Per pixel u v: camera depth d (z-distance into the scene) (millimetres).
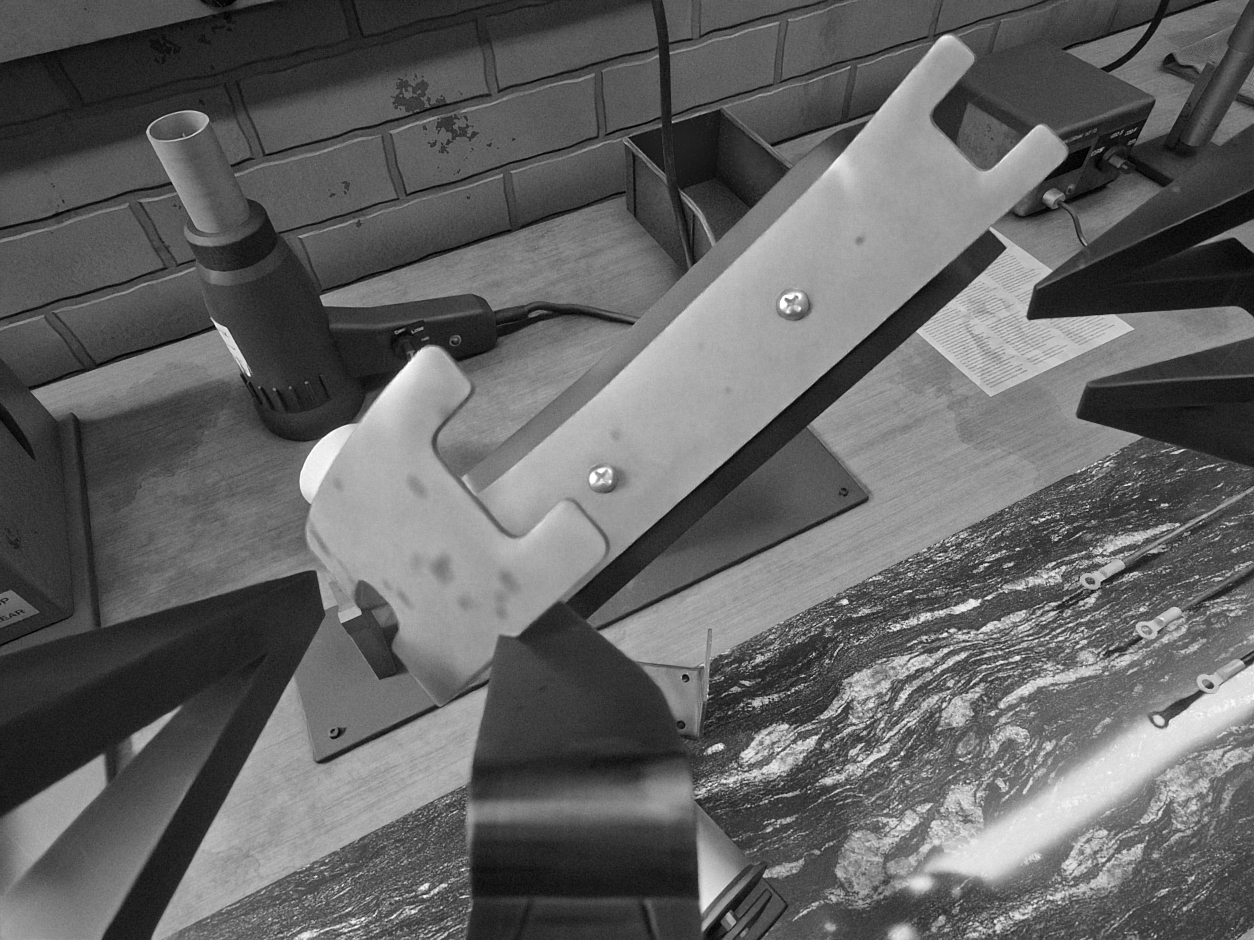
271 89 643
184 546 583
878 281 187
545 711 81
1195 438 169
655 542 205
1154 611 519
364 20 639
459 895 431
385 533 110
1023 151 161
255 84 635
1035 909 417
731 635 522
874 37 887
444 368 100
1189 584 530
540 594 101
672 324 201
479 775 69
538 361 689
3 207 614
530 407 656
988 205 170
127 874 100
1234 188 178
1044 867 429
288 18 614
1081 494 578
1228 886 420
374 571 116
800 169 190
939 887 425
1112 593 528
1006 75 775
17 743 81
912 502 582
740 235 196
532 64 728
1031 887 423
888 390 652
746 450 201
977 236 174
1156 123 886
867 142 179
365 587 151
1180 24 1030
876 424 630
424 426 102
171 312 734
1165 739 468
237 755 121
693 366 201
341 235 759
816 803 453
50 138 597
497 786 68
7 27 517
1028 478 591
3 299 660
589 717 79
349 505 112
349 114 684
